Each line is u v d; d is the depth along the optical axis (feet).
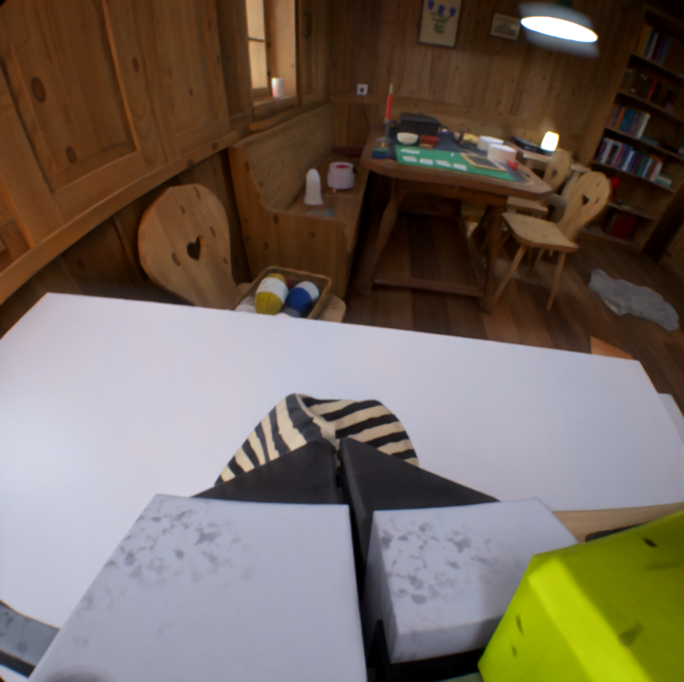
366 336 1.030
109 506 0.586
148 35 1.421
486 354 1.001
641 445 0.757
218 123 2.601
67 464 0.635
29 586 0.418
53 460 0.635
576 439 0.778
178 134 2.092
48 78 0.928
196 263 2.495
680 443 0.753
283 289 2.664
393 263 6.606
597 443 0.767
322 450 0.257
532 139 7.665
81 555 0.497
